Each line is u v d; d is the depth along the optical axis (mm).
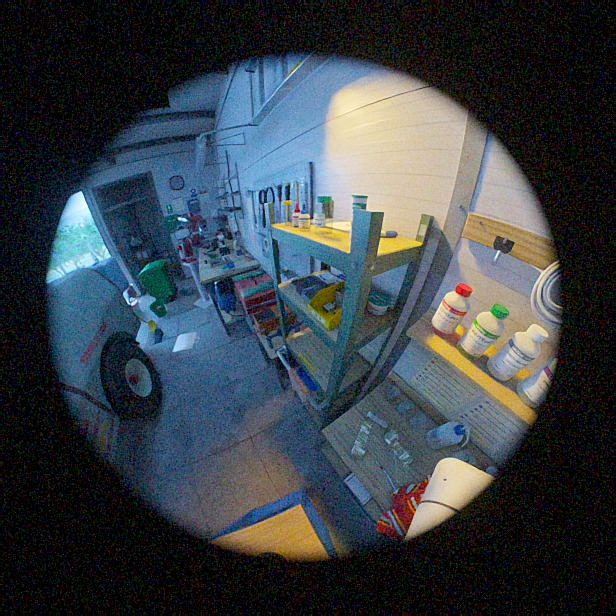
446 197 277
